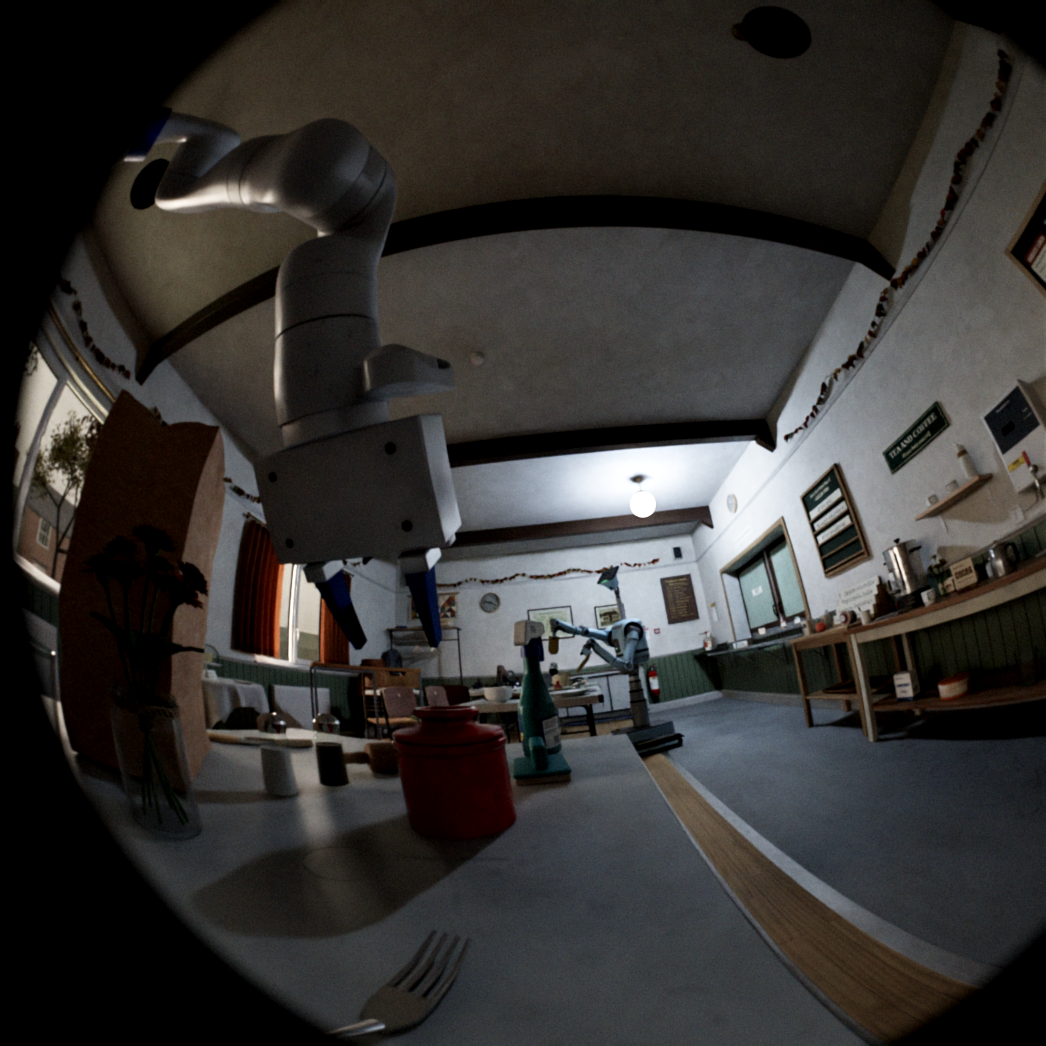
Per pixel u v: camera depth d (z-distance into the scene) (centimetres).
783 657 374.8
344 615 20.6
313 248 12.8
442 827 18.8
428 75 73.8
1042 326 81.6
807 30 45.0
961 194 94.0
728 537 514.6
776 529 384.8
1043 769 42.9
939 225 117.8
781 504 368.3
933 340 157.1
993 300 106.6
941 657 166.0
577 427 350.3
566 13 59.0
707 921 8.8
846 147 121.9
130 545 9.8
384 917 7.4
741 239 189.8
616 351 270.2
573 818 23.9
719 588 563.2
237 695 124.4
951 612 121.7
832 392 265.5
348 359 15.7
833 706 276.9
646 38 75.3
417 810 19.4
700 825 129.6
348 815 18.9
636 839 19.0
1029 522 107.6
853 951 26.5
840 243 170.2
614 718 509.5
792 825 105.7
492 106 99.9
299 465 16.9
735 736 288.2
